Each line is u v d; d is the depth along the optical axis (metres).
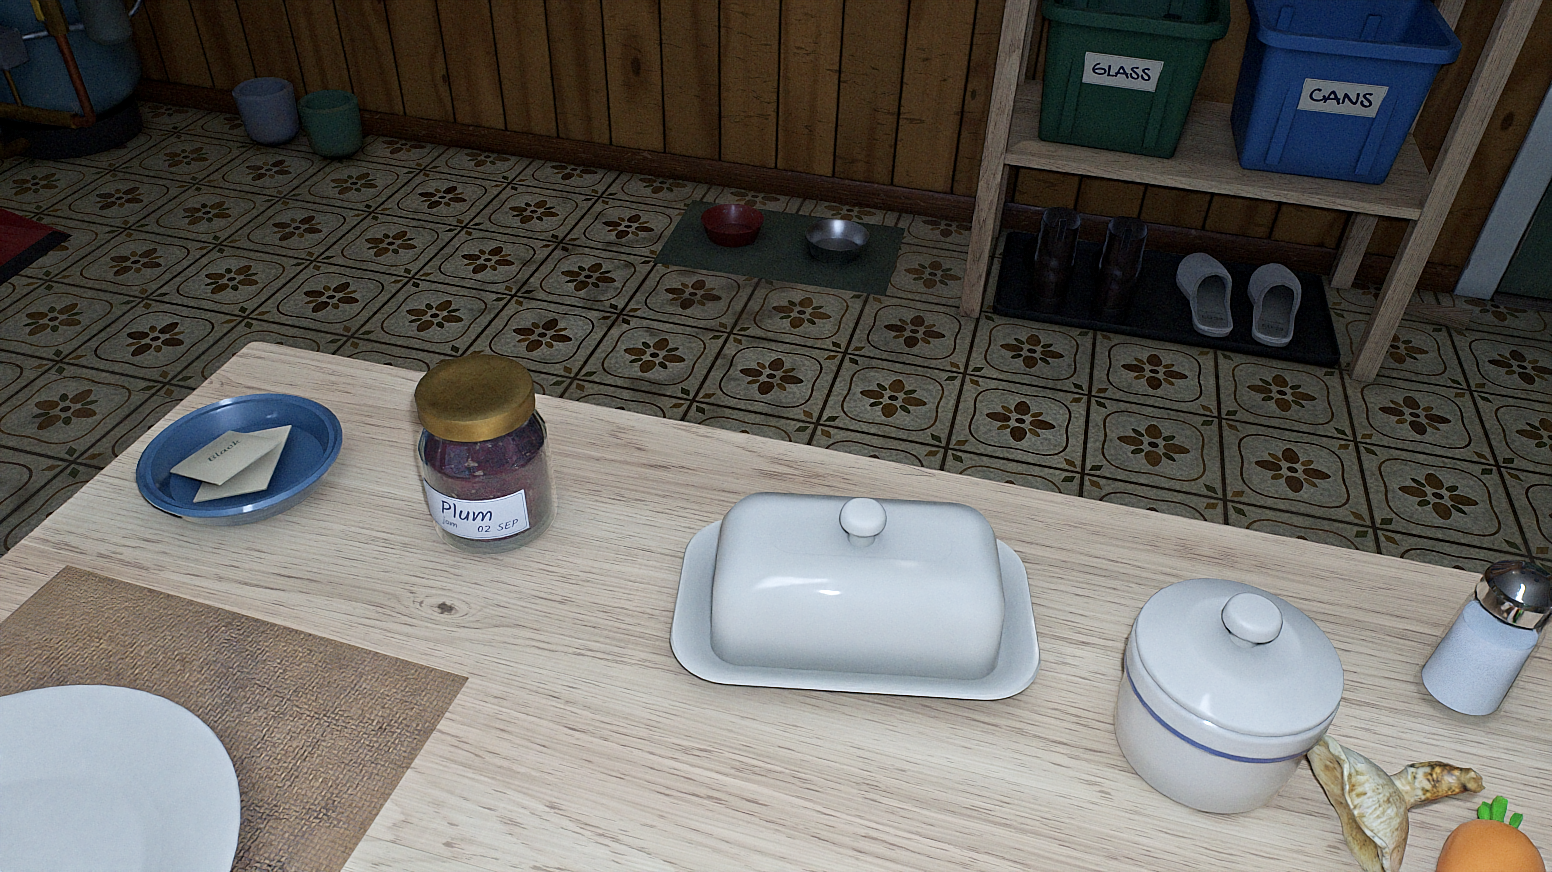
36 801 0.498
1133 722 0.521
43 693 0.526
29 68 2.514
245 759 0.525
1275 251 2.401
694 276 2.336
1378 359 2.063
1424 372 2.126
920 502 0.593
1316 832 0.511
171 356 2.067
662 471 0.697
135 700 0.525
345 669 0.569
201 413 0.701
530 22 2.550
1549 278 2.296
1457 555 1.738
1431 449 1.943
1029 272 2.353
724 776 0.527
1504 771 0.540
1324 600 0.625
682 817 0.509
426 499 0.672
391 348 2.104
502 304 2.233
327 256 2.363
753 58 2.461
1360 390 2.075
